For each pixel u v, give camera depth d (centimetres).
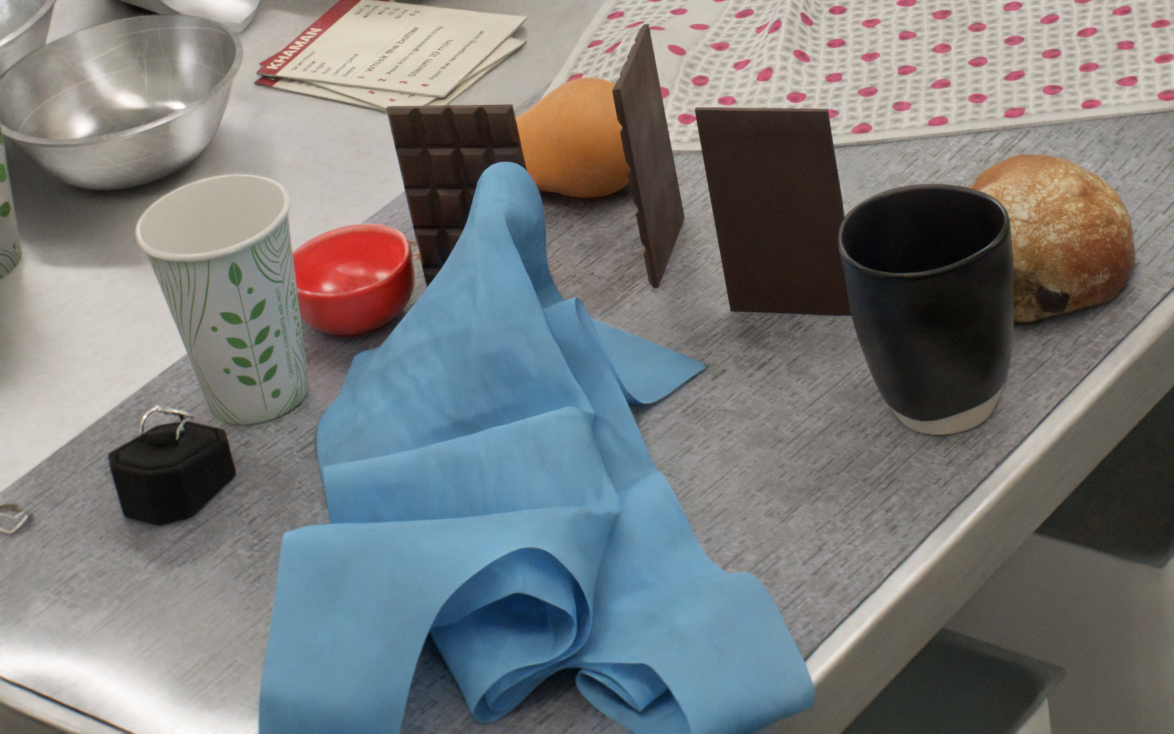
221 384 169.9
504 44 203.7
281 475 166.5
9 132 192.9
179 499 163.8
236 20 213.4
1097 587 187.0
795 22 197.0
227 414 171.1
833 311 170.8
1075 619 189.5
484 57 202.3
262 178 170.8
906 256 162.1
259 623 155.9
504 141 171.8
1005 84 188.8
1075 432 160.2
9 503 168.4
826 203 167.7
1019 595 191.5
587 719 145.6
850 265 155.7
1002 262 155.9
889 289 154.7
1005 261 156.2
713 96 193.3
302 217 189.7
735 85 194.0
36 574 162.5
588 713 146.0
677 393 167.0
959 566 153.7
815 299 170.8
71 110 202.5
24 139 191.9
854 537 154.0
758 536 155.3
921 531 153.6
